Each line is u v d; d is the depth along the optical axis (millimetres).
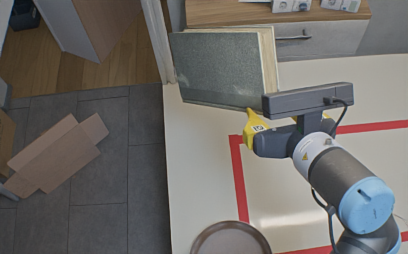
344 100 431
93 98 2076
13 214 1822
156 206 1791
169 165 1042
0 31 137
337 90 470
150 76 2107
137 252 1704
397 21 1575
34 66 2215
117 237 1740
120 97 2064
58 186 1870
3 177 1907
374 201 365
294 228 942
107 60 2181
